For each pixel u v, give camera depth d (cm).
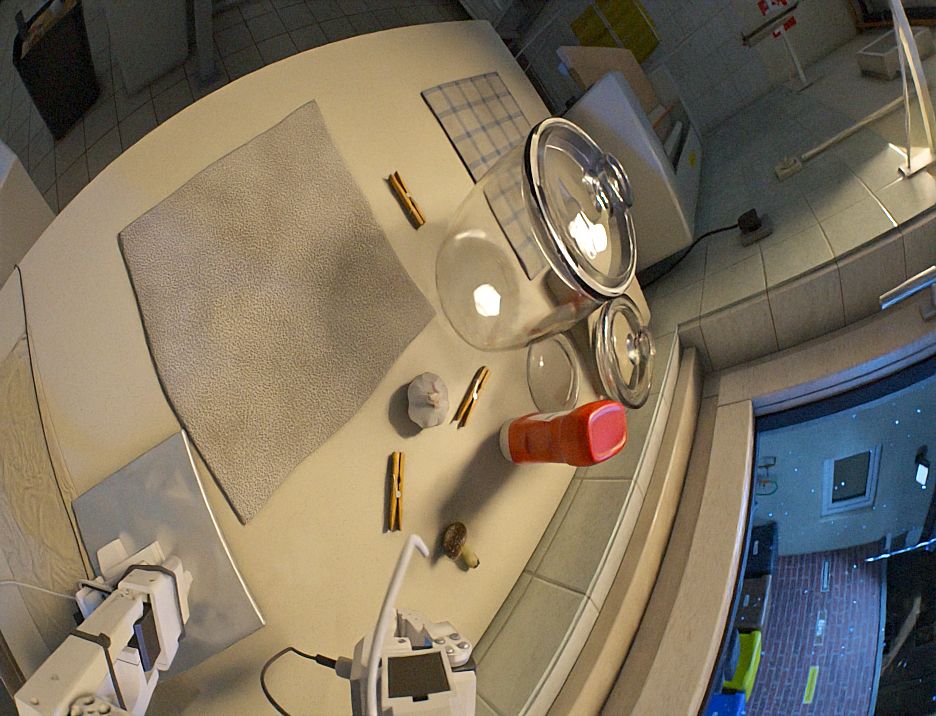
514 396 45.7
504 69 62.5
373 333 36.4
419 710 8.2
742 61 116.3
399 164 43.2
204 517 22.1
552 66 208.5
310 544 28.3
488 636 35.1
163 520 19.4
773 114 85.7
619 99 59.5
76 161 58.6
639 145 61.5
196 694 16.2
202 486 22.9
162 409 22.5
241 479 25.6
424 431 37.7
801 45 80.7
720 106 140.9
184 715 14.3
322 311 33.7
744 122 111.4
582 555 36.0
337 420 32.1
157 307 23.3
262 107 33.5
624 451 44.5
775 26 55.5
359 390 34.1
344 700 25.0
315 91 38.1
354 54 42.8
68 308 16.3
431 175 45.7
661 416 45.7
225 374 26.8
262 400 28.5
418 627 17.7
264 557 25.4
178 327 24.6
